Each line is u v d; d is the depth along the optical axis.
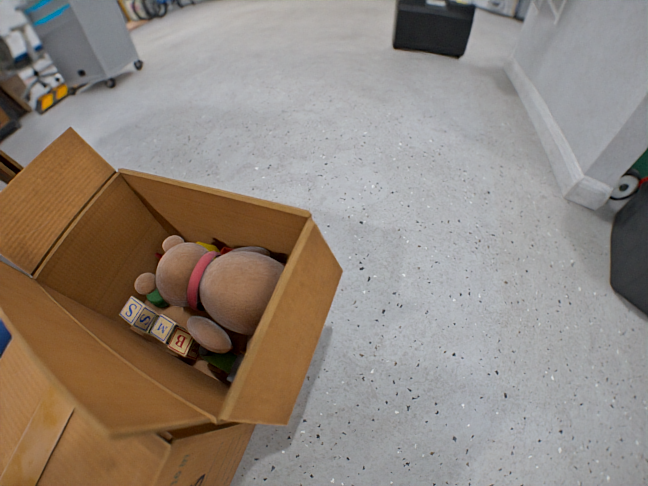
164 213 0.430
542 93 0.843
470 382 0.395
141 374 0.190
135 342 0.327
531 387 0.375
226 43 1.590
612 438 0.288
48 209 0.267
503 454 0.316
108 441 0.144
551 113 0.770
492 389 0.383
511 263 0.527
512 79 1.157
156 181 0.341
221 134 0.829
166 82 1.211
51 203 0.271
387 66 1.168
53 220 0.273
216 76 1.171
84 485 0.120
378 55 1.275
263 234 0.361
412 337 0.450
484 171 0.703
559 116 0.713
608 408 0.322
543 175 0.703
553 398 0.356
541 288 0.488
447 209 0.619
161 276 0.297
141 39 2.368
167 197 0.371
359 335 0.456
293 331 0.263
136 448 0.145
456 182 0.674
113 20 1.095
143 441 0.149
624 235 0.484
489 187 0.665
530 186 0.671
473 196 0.644
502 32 2.128
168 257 0.307
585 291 0.473
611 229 0.576
